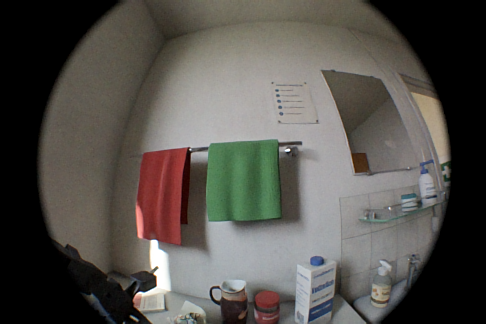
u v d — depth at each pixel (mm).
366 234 383
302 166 485
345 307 258
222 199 395
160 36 800
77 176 359
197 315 253
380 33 666
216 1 637
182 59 739
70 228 297
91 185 422
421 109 932
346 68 596
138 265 441
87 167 408
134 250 460
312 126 520
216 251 439
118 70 517
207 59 702
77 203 346
